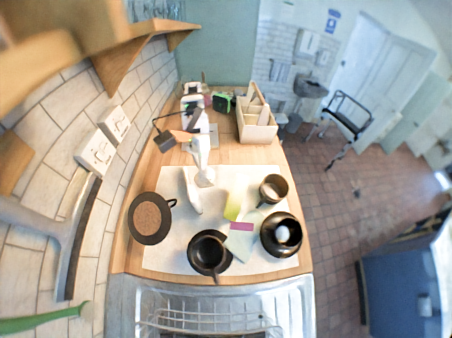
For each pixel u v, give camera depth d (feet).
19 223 0.183
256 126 1.641
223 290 0.907
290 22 3.081
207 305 0.837
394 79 2.613
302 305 0.763
